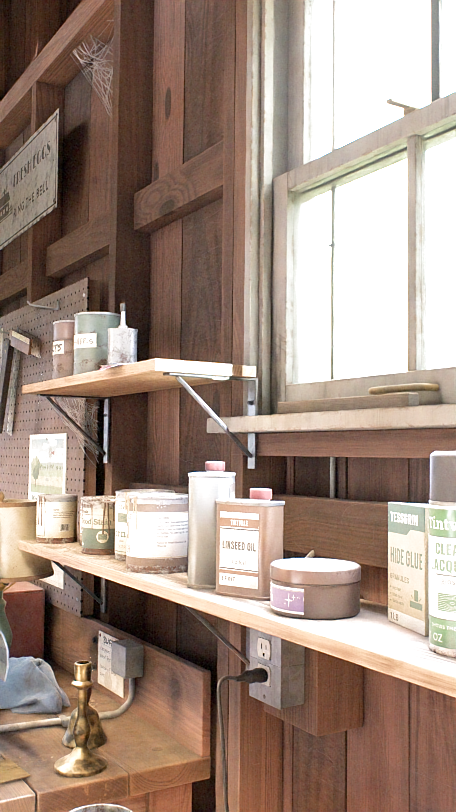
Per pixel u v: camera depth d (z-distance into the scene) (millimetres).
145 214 1877
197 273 1751
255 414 1364
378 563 1173
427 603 886
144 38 1965
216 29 1722
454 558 800
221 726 1199
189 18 1828
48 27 2485
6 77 3037
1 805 1256
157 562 1321
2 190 2710
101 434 2164
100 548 1551
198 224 1756
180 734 1510
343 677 1236
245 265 1422
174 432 1812
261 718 1406
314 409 1174
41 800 1289
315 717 1211
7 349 2353
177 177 1749
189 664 1503
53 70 2391
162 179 1810
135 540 1335
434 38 1181
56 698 1678
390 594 964
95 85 2296
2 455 2479
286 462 1456
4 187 2692
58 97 2492
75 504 1770
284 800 1420
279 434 1316
